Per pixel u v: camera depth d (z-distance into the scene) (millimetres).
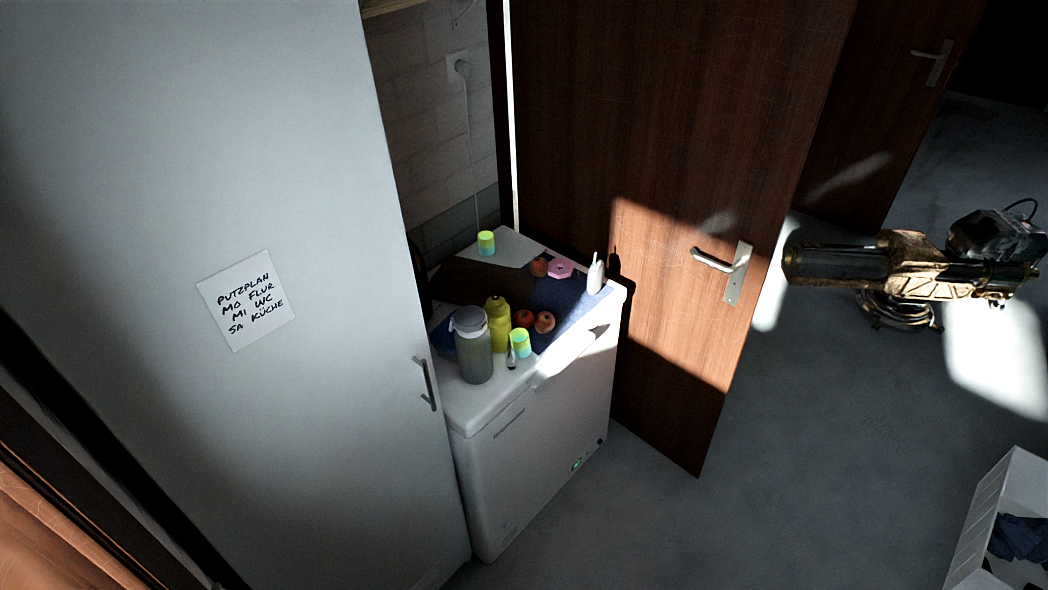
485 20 1669
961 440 2285
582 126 1690
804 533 2015
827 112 3123
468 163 1883
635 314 1949
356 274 981
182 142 682
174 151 679
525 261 1868
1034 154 4019
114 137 627
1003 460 2010
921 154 4058
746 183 1398
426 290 1581
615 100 1556
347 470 1201
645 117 1514
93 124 608
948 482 2149
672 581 1904
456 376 1503
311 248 887
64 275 649
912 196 3647
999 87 4642
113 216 661
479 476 1557
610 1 1415
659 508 2099
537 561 1964
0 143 558
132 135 640
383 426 1229
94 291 680
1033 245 2469
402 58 1513
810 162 3327
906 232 2606
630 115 1545
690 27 1301
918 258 2498
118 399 760
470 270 1838
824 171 3302
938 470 2188
